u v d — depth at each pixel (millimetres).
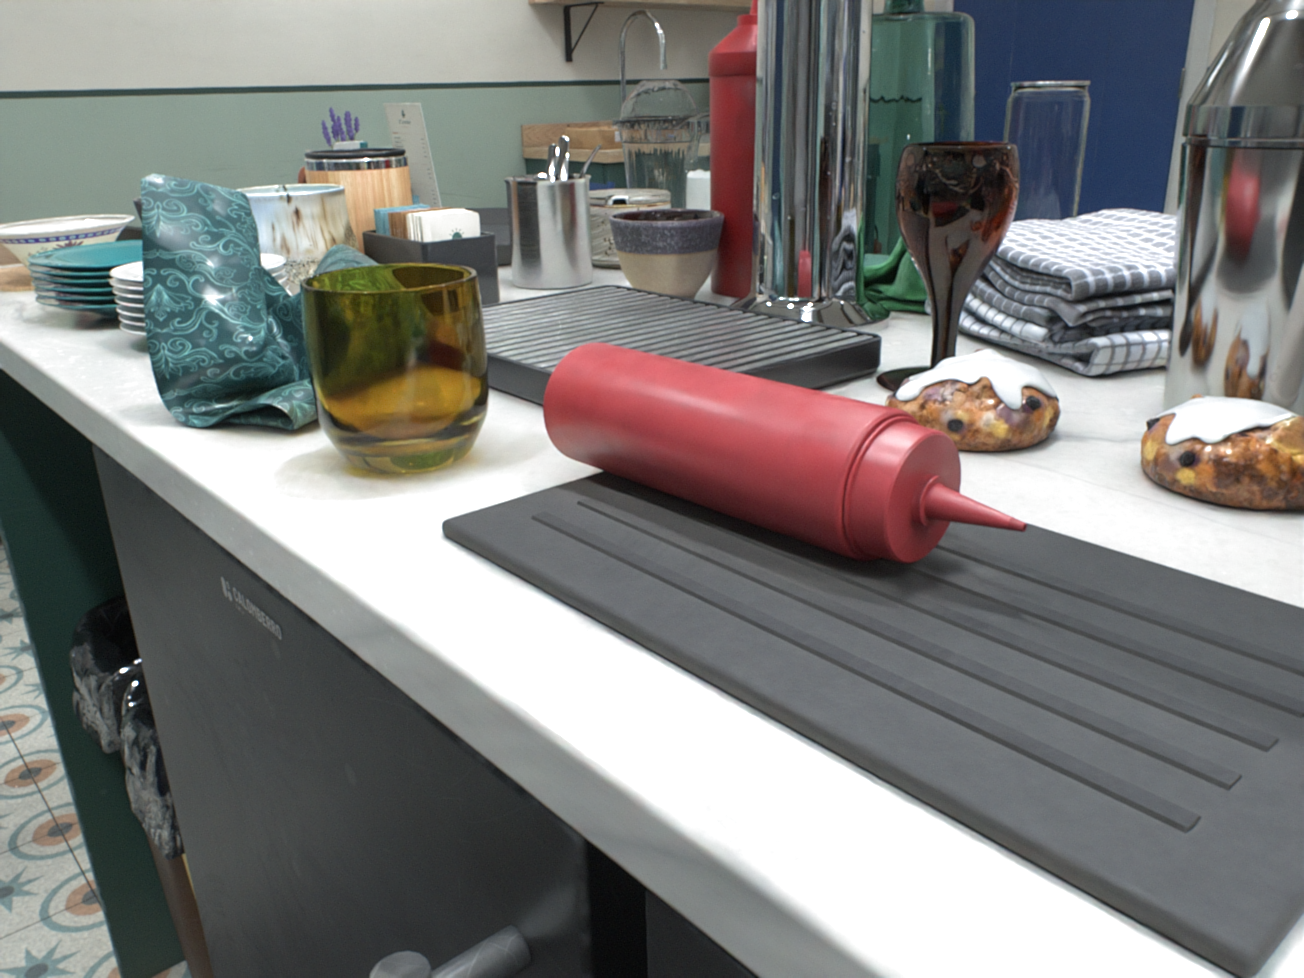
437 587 368
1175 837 229
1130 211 718
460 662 321
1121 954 208
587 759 275
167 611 727
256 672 599
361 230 869
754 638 315
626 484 439
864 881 229
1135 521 409
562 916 381
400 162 877
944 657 300
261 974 800
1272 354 479
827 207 698
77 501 1174
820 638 314
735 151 811
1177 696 281
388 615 352
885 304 790
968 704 280
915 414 498
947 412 487
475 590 365
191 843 877
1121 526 405
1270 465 406
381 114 3153
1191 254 490
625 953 390
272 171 2987
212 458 504
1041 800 242
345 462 494
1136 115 3898
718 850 240
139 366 679
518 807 385
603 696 300
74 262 833
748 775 264
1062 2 3996
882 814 249
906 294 774
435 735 427
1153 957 207
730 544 380
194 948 1258
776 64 677
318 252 799
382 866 519
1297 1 443
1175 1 3700
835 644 311
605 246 987
